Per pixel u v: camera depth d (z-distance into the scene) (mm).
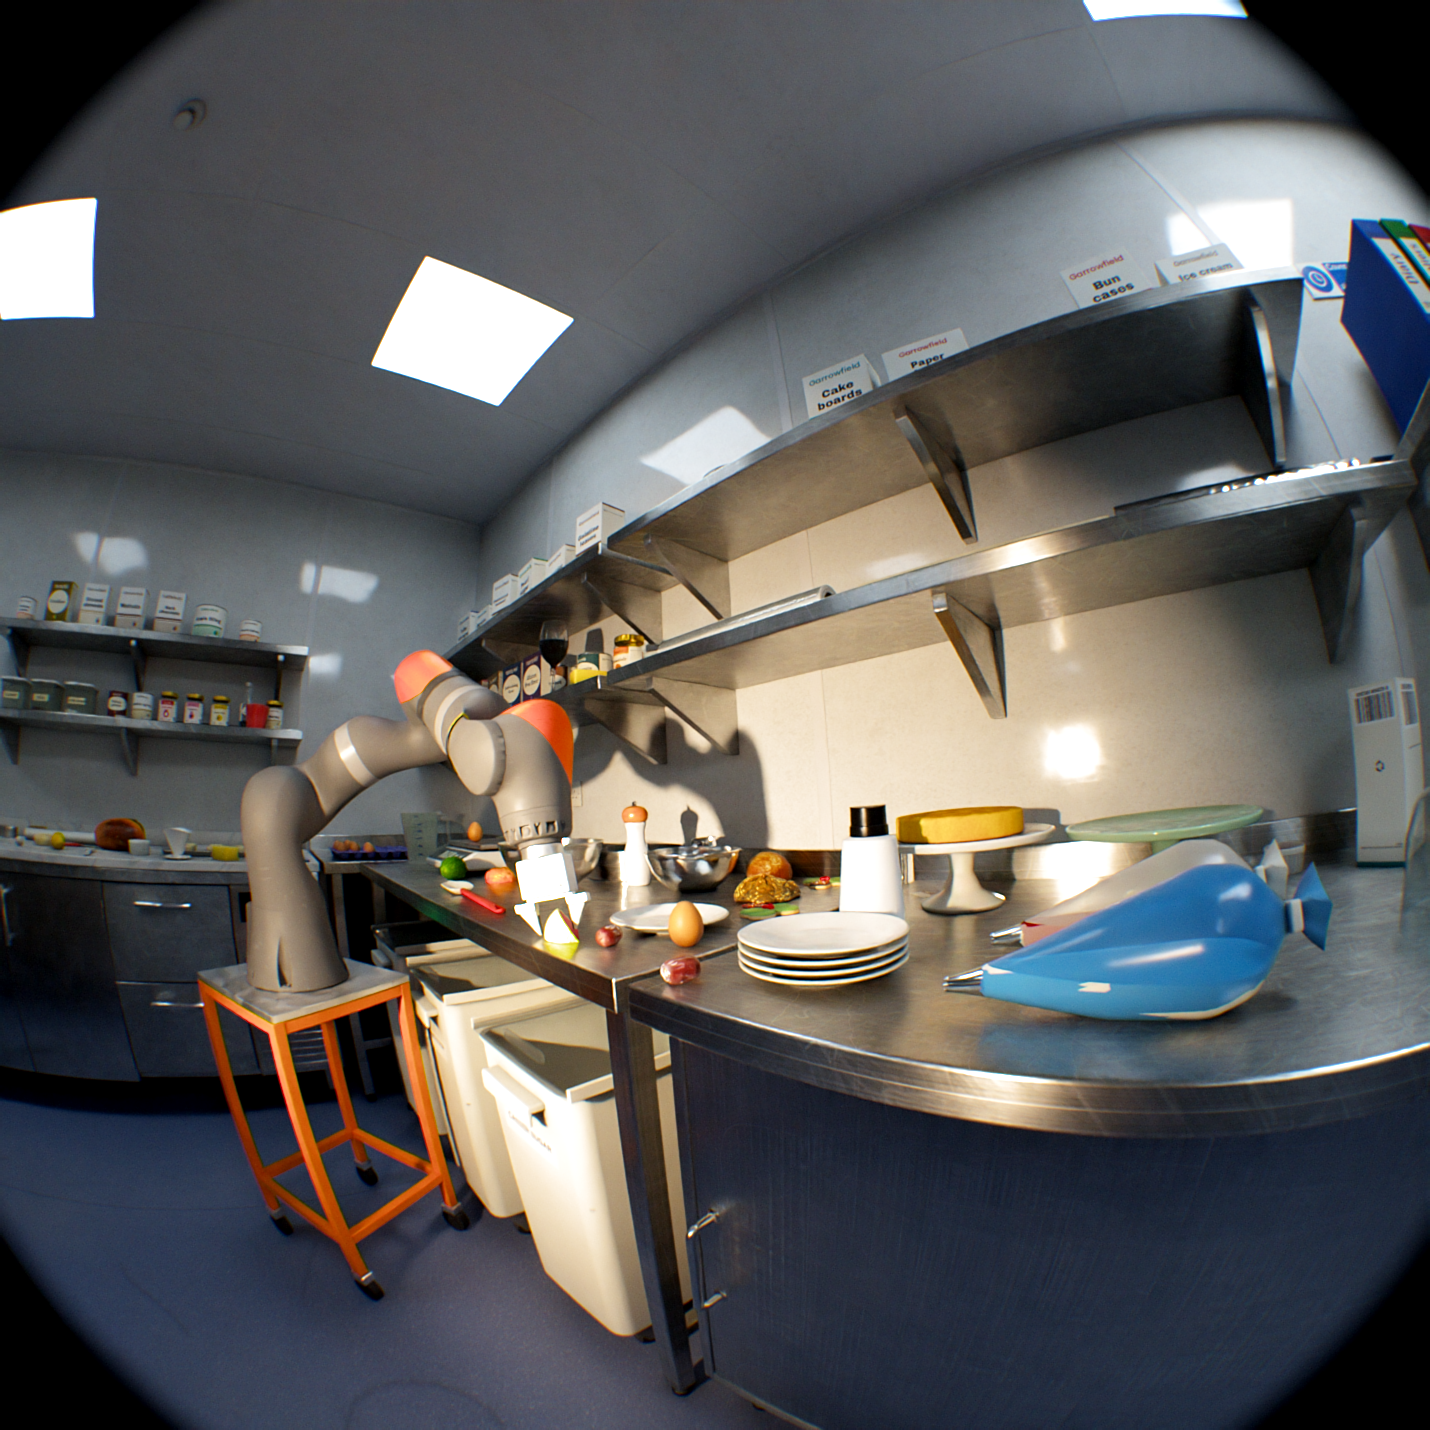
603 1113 621
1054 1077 233
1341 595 390
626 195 998
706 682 1266
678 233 1150
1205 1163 173
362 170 687
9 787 835
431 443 1985
